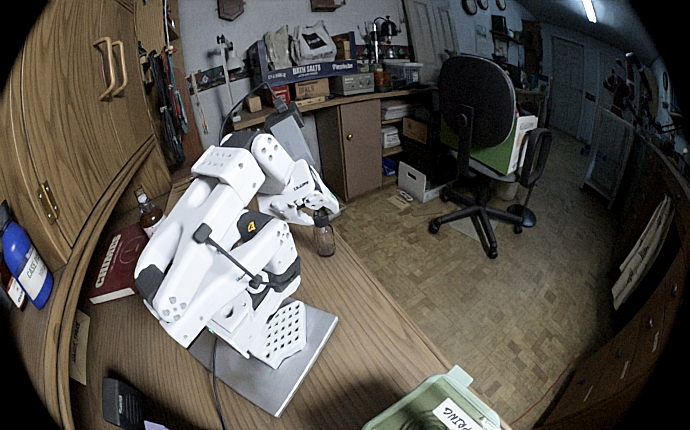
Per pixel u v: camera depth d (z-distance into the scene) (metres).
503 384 0.574
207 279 0.157
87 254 0.147
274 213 0.256
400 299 1.019
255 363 0.217
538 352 0.621
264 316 0.221
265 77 1.053
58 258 0.096
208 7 0.901
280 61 1.186
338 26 1.351
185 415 0.152
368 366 0.220
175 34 0.796
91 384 0.120
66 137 0.123
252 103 1.170
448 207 1.523
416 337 0.241
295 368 0.213
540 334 0.686
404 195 1.649
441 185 1.604
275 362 0.207
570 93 2.577
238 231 0.223
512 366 0.623
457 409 0.103
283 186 0.212
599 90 1.825
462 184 1.737
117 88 0.270
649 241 0.264
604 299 0.628
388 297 0.294
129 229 0.352
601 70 1.557
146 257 0.134
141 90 0.414
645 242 0.289
